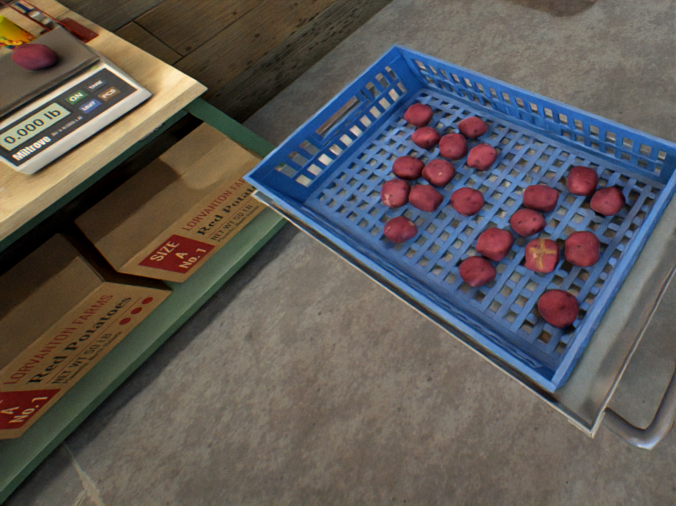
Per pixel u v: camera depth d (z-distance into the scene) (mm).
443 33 2320
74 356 1278
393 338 1402
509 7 2370
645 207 765
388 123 980
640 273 709
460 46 2234
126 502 1244
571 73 2000
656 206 602
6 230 902
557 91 1946
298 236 1690
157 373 1451
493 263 744
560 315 642
